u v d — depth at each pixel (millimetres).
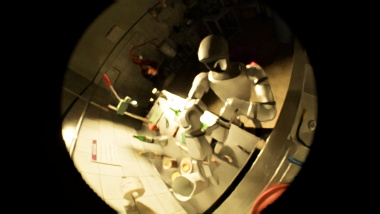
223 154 561
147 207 364
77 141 425
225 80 462
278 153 380
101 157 476
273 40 1508
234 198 395
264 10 1658
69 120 491
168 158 714
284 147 375
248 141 512
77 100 770
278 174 337
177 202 488
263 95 348
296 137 539
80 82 1191
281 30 1175
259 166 409
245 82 427
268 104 333
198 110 312
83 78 1435
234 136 571
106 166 451
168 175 703
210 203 457
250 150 486
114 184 380
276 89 1224
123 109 823
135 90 2375
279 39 1373
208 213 490
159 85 2037
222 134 396
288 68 1190
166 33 2319
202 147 252
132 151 758
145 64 1715
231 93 502
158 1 1744
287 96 451
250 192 370
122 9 1461
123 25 1647
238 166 483
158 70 1848
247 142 513
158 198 463
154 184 560
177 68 2921
